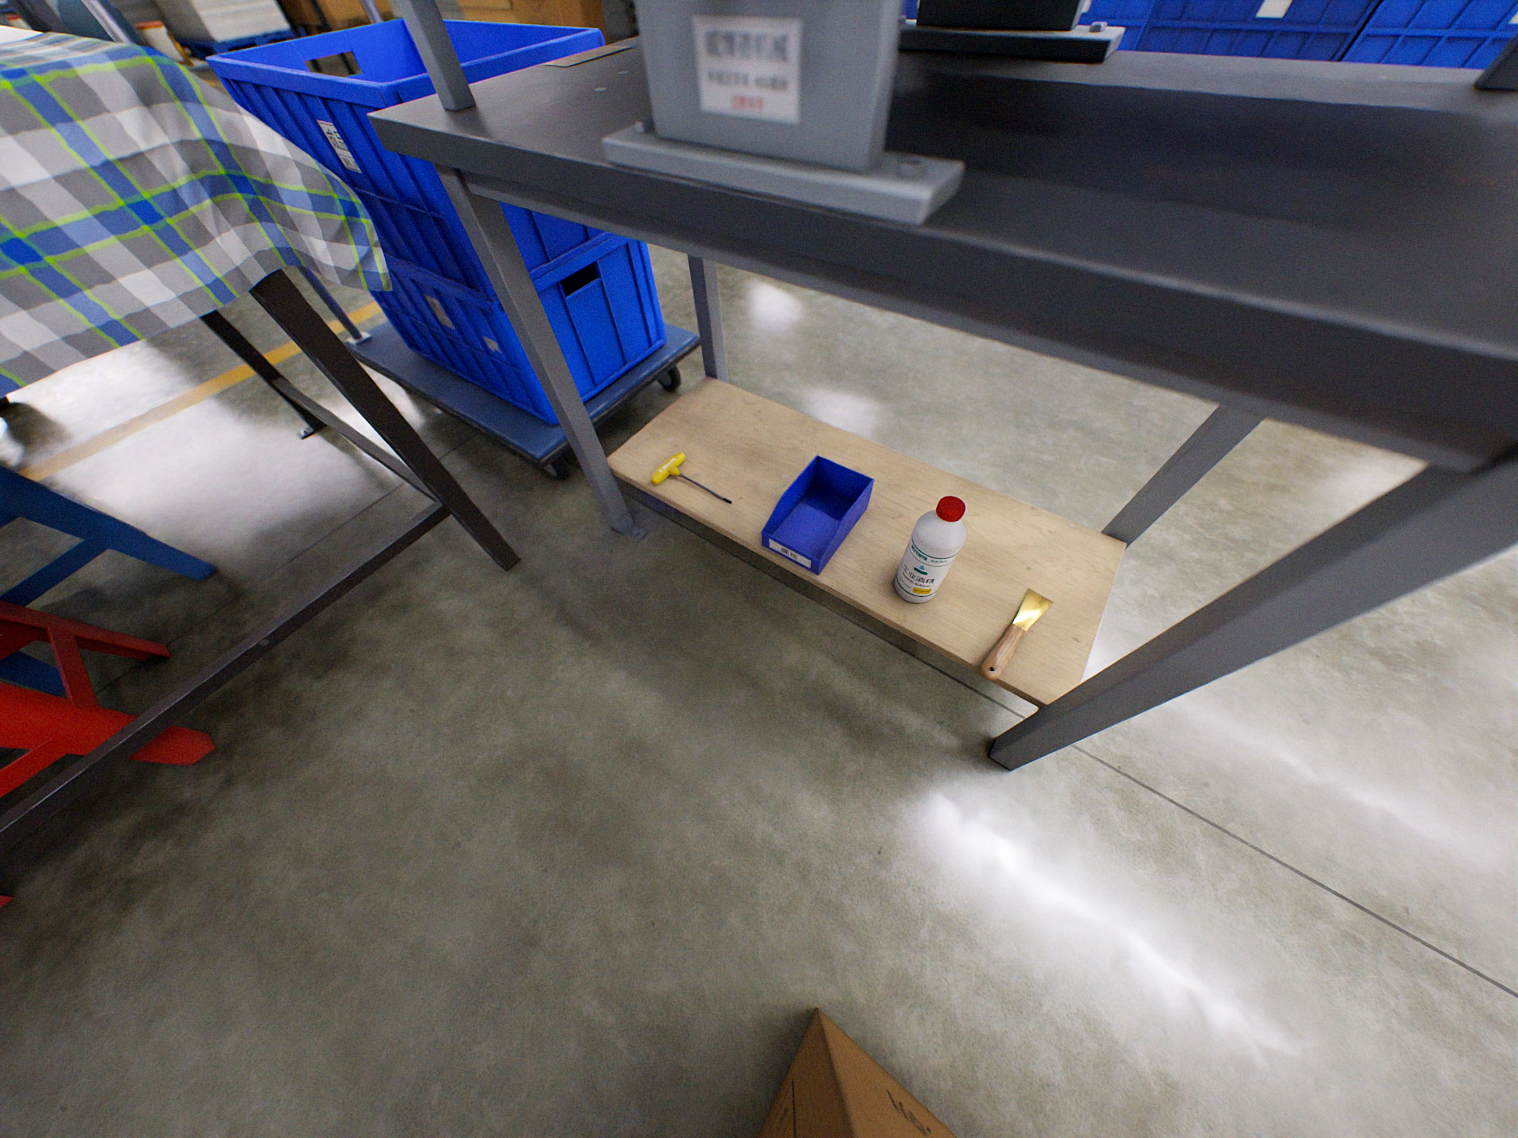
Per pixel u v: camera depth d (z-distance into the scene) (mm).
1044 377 1324
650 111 439
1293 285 214
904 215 265
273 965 663
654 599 974
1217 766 745
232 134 447
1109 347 283
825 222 294
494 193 514
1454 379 191
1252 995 596
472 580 1025
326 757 824
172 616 1011
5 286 396
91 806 797
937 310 327
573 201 454
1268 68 416
